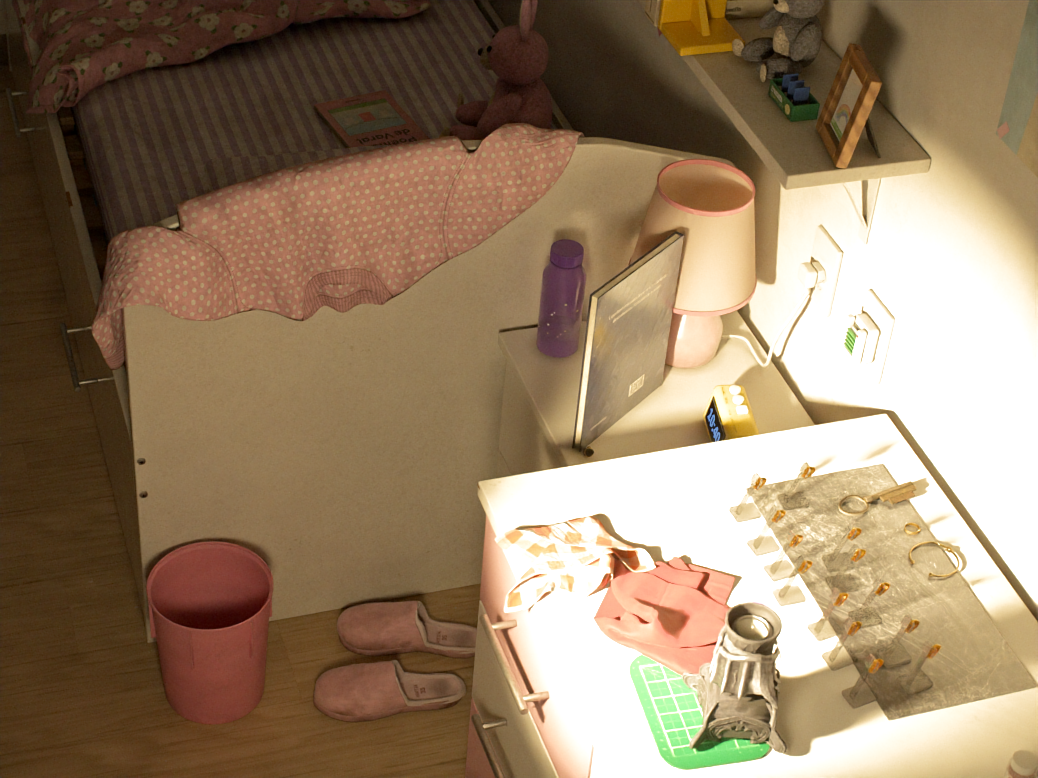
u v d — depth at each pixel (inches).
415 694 125.31
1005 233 93.04
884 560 96.37
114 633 128.33
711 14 107.75
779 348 119.92
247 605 124.46
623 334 108.99
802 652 91.05
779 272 118.32
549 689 93.89
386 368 119.67
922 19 97.51
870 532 97.95
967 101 94.57
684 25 106.98
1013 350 93.88
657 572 93.77
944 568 96.20
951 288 98.74
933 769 85.82
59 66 146.82
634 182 116.84
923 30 97.58
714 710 84.99
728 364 118.74
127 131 139.72
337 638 129.48
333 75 148.53
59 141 144.61
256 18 149.87
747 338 120.99
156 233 107.60
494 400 124.21
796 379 118.20
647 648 89.86
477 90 147.77
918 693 89.34
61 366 150.25
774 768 85.28
